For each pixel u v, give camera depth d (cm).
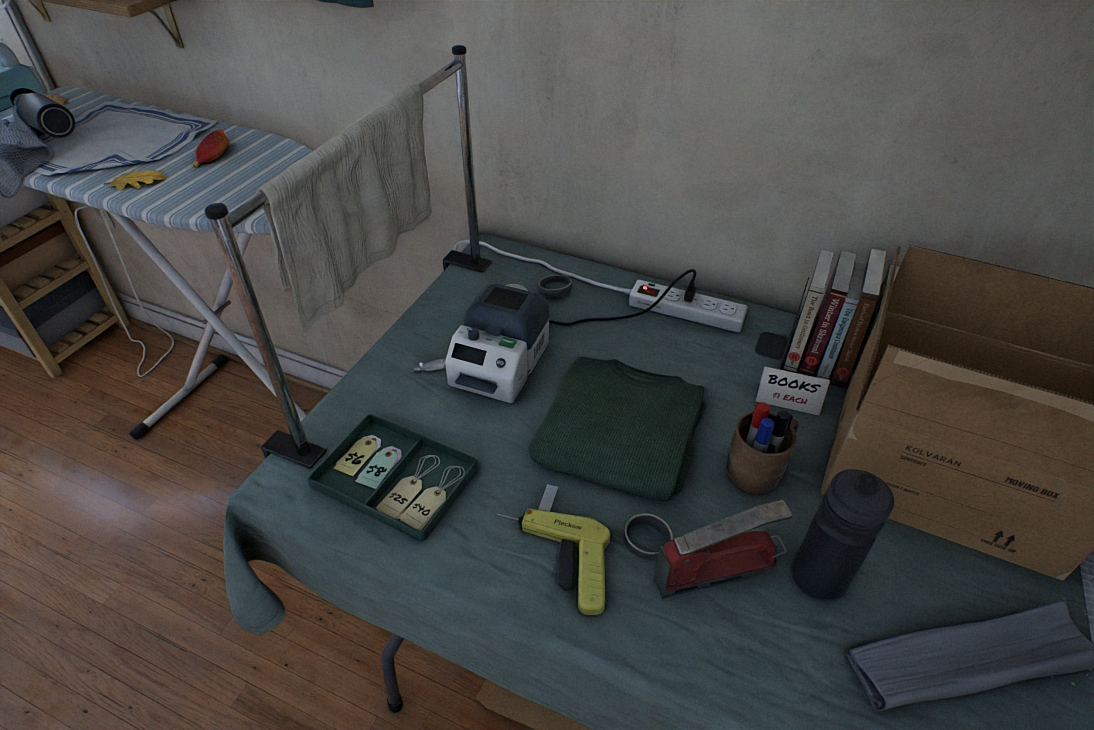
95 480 194.1
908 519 96.1
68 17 164.3
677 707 80.6
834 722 78.3
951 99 100.0
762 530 96.4
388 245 106.5
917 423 85.5
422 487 101.2
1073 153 98.0
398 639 135.1
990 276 93.2
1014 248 109.2
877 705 78.4
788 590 89.9
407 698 151.8
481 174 143.1
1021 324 95.5
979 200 106.9
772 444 97.3
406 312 130.7
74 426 208.5
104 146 148.7
